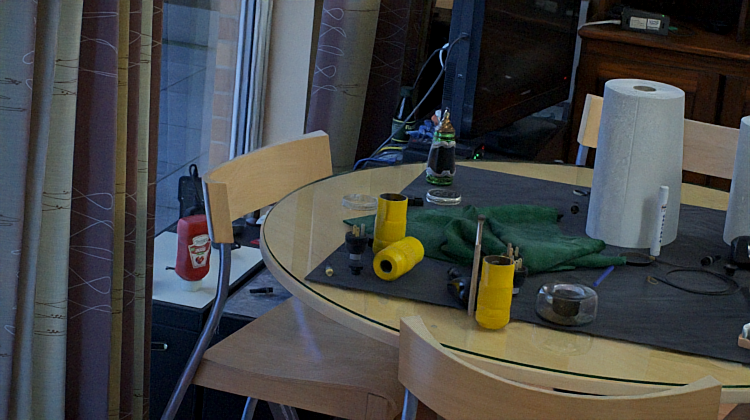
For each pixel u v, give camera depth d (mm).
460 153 5033
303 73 5535
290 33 5516
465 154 5031
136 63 3682
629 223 3510
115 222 3722
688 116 5608
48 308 3623
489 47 5110
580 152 4473
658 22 5651
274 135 5609
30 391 3593
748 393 2924
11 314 3506
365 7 5459
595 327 3101
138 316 3884
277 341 3763
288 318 3889
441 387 2889
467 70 5082
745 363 3032
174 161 6520
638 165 3478
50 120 3525
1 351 3524
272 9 5513
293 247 3368
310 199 3652
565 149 6119
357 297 3154
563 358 2977
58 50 3491
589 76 5670
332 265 3237
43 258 3596
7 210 3448
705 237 3631
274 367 3629
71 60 3499
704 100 5590
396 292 3171
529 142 5344
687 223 3708
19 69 3373
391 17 5646
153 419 4367
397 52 5687
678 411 2792
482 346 2994
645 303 3237
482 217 3048
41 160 3467
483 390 2834
